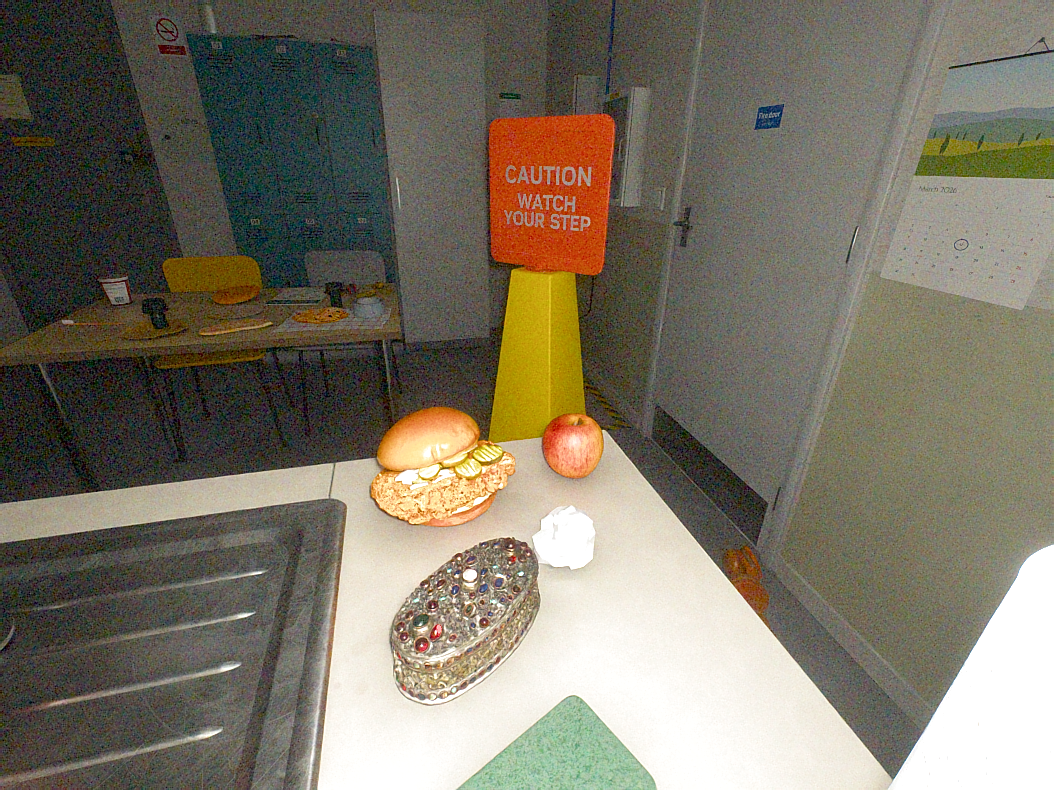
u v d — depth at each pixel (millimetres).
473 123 2913
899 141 1083
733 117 1607
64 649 348
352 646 350
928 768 126
